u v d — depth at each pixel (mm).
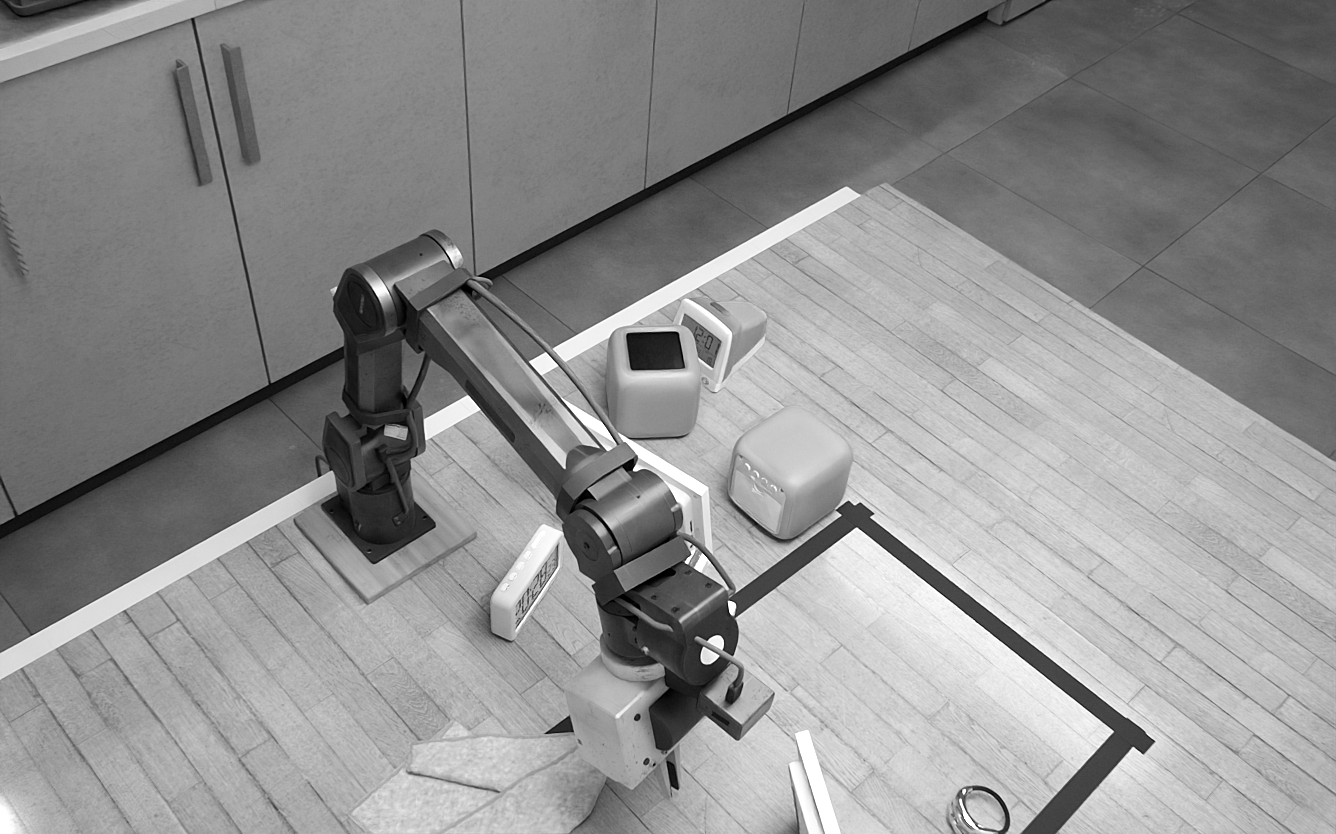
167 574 1336
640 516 945
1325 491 1532
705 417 1545
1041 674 1323
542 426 979
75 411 2212
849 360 1633
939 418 1572
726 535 1421
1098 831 1206
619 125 2841
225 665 1263
